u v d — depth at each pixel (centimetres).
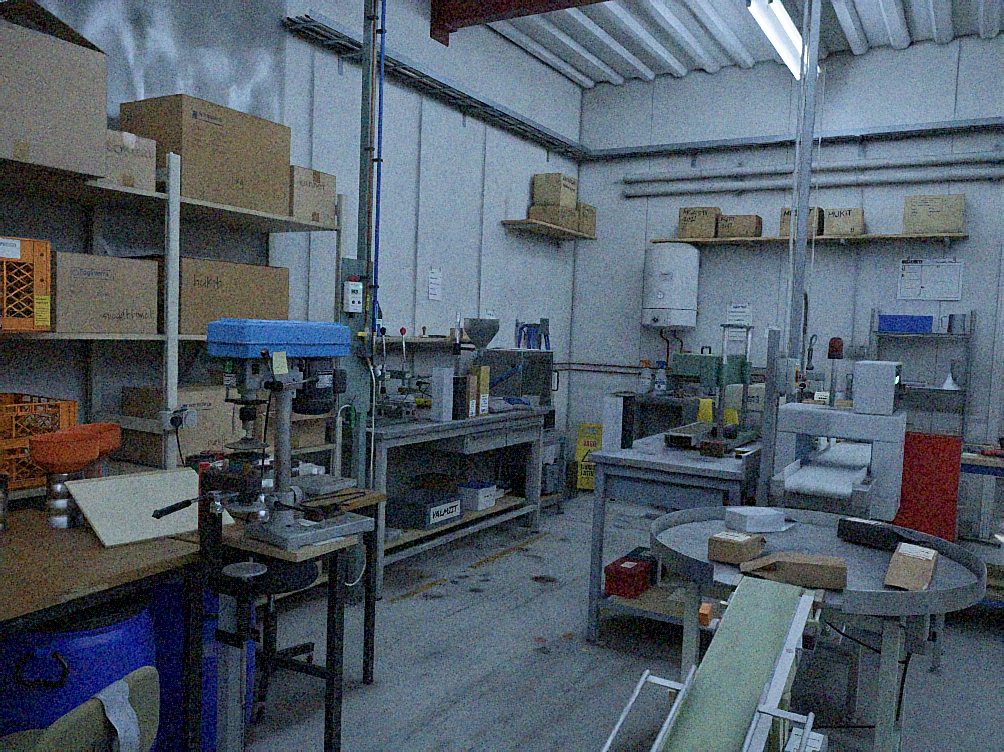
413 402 453.5
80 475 246.1
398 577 444.6
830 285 635.2
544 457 650.2
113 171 294.3
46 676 200.4
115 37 345.8
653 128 703.0
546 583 444.3
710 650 181.8
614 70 692.4
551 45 637.8
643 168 709.0
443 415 450.0
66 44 263.2
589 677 326.6
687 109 687.3
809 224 612.4
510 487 605.3
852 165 614.8
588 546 523.3
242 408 209.4
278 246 433.5
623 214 720.0
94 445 245.1
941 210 568.4
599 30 597.8
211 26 387.3
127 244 357.2
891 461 308.8
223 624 215.8
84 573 202.1
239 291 344.7
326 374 226.9
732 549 230.3
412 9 517.7
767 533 270.6
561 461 608.7
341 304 376.4
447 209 566.3
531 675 326.3
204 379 397.8
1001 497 747.8
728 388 448.6
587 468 691.1
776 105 650.6
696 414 624.7
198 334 328.3
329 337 224.6
